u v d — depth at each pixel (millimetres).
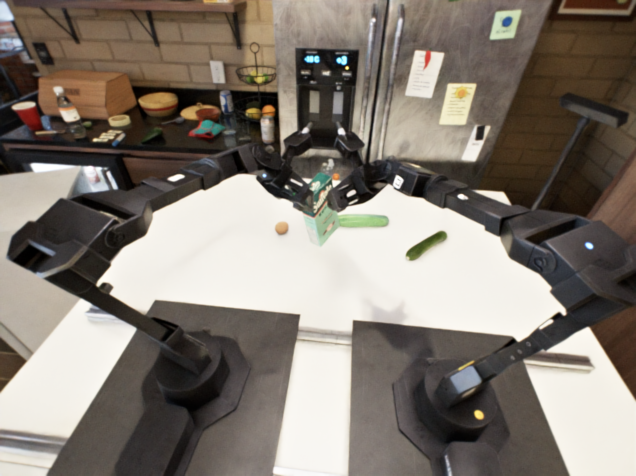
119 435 585
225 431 592
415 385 653
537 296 895
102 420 603
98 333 787
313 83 1235
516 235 341
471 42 1107
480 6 1042
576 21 1602
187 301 865
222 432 591
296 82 1238
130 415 611
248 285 911
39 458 587
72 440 578
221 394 634
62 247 318
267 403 631
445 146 1352
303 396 678
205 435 587
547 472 551
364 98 1198
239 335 746
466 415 542
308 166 1469
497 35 1087
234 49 1819
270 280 927
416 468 552
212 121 1761
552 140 1991
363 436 589
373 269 967
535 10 1036
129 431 590
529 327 817
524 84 1802
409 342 739
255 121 1839
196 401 597
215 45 1815
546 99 1843
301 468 581
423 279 938
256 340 737
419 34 1105
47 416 641
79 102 1765
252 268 963
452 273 959
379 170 574
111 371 676
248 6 1683
